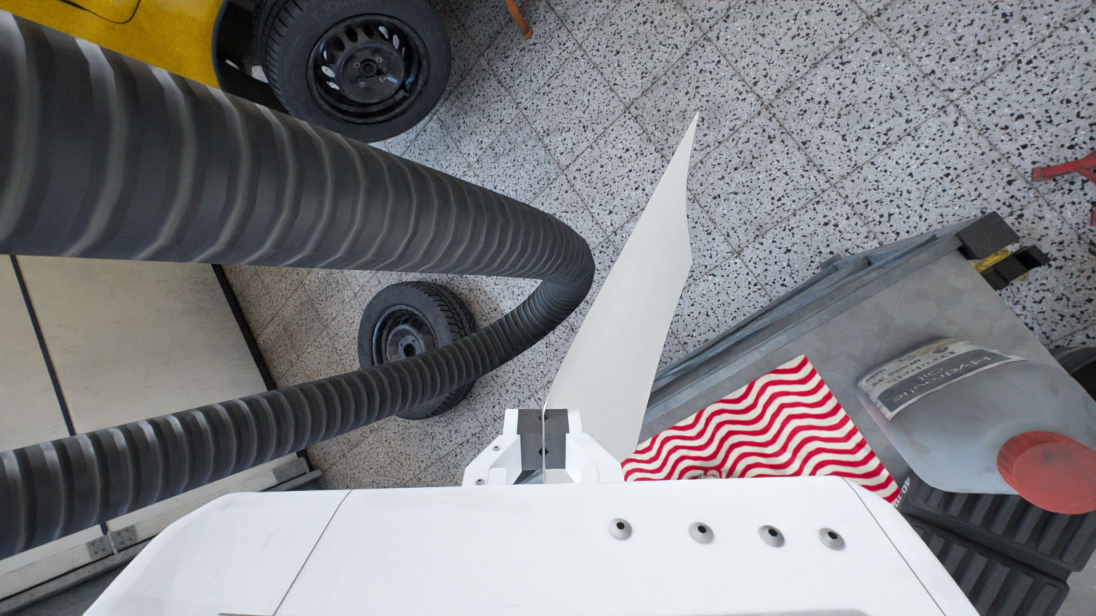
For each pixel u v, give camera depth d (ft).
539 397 5.362
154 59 3.276
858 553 0.340
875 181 3.668
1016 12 3.208
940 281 1.312
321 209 0.686
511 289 5.431
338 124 4.673
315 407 1.651
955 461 0.852
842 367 1.444
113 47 3.095
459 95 5.574
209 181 0.544
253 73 7.549
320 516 0.366
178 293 7.530
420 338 5.513
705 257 4.342
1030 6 3.172
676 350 4.544
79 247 0.497
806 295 2.494
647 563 0.331
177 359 6.934
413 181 0.876
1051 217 3.204
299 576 0.320
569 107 4.891
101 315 6.507
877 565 0.331
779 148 3.974
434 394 2.213
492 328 2.509
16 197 0.417
